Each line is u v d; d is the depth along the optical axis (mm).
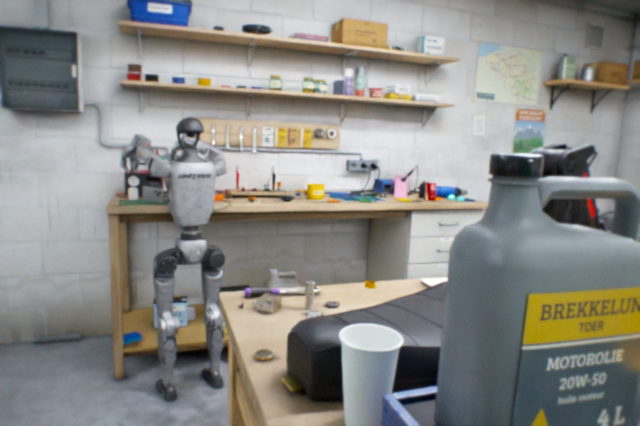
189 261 2098
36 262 2620
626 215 457
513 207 407
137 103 2658
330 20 2945
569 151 915
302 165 3044
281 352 881
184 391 2232
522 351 393
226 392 2241
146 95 2668
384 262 3047
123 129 2656
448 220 2797
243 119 2871
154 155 2029
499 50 3388
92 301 2756
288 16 2857
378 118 3167
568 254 392
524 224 404
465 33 3277
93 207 2674
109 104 2612
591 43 3655
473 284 415
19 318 2638
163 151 2748
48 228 2613
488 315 397
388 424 513
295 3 2856
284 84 2917
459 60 3025
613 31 3721
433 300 951
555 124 3676
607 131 3875
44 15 2398
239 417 1162
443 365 466
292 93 2721
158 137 2726
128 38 2586
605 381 423
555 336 398
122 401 2121
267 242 3054
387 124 3195
